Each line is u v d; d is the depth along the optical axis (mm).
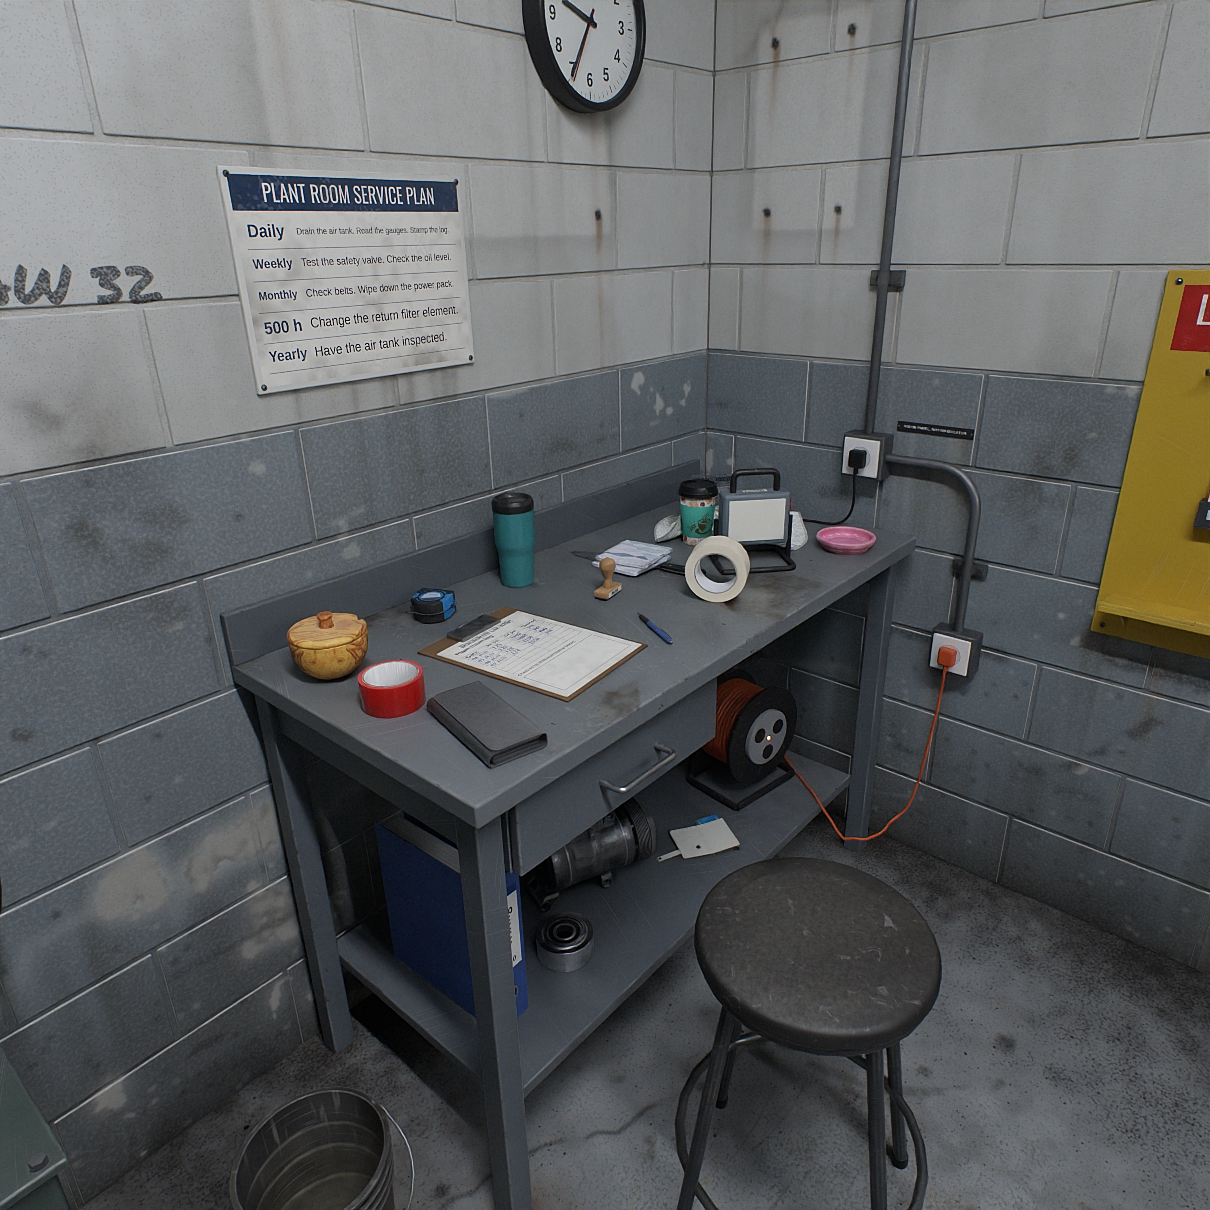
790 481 2191
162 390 1264
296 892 1613
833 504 2131
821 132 1878
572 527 1975
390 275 1486
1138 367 1628
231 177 1257
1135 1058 1706
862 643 2202
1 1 1031
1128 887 1942
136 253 1196
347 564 1570
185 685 1396
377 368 1510
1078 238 1628
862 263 1906
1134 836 1899
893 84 1756
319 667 1333
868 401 1954
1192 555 1649
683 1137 1355
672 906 1790
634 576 1767
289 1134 1367
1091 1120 1591
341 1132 1403
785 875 1305
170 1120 1576
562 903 1805
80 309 1166
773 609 1599
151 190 1192
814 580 1727
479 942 1201
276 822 1590
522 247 1698
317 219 1367
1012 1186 1485
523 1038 1506
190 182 1226
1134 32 1486
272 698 1368
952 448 1899
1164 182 1520
